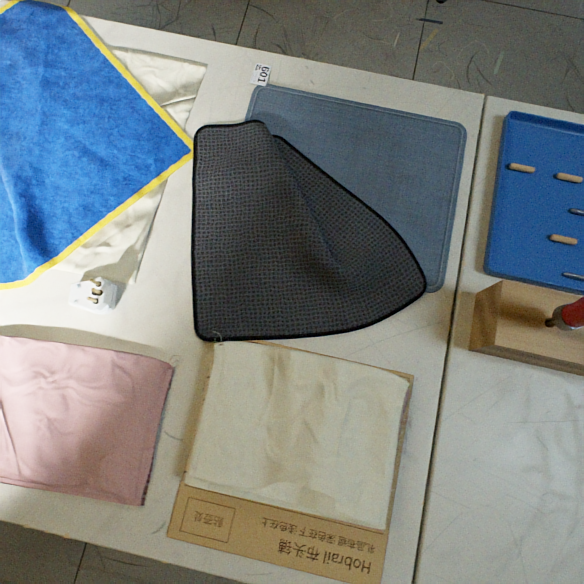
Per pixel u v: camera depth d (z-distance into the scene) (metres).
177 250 0.550
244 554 0.472
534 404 0.511
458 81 1.478
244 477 0.462
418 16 1.536
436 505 0.486
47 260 0.535
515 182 0.568
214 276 0.540
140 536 0.478
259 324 0.526
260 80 0.600
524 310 0.464
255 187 0.554
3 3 0.631
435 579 0.470
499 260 0.545
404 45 1.509
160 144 0.579
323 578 0.470
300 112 0.590
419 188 0.567
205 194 0.562
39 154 0.572
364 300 0.534
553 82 1.479
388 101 0.598
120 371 0.507
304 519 0.480
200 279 0.539
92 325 0.529
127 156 0.574
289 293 0.535
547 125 0.584
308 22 1.528
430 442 0.501
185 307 0.534
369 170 0.572
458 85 1.475
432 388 0.514
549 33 1.522
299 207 0.534
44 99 0.590
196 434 0.477
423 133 0.584
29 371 0.506
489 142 0.585
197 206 0.560
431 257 0.546
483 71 1.487
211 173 0.564
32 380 0.503
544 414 0.508
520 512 0.485
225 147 0.577
